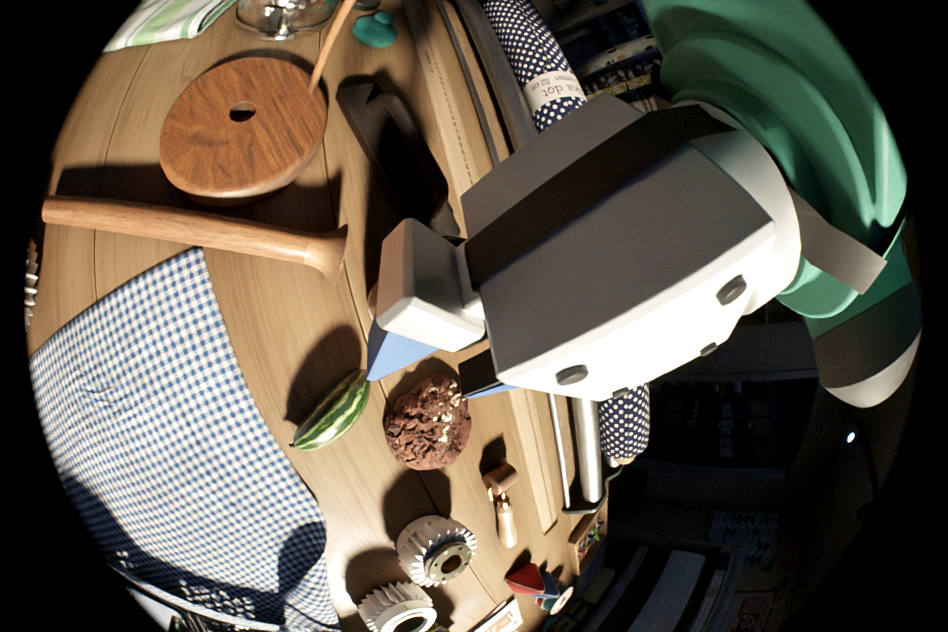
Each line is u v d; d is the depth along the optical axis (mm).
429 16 270
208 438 112
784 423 1606
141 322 86
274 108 136
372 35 196
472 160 295
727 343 1309
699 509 1422
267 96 130
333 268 161
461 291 60
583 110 53
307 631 81
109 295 63
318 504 158
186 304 114
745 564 617
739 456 1719
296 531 137
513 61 293
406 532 195
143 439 70
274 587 101
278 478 141
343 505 171
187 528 71
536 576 285
